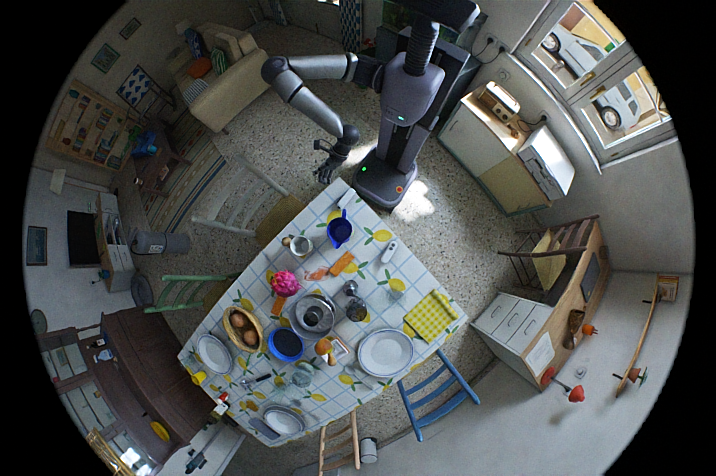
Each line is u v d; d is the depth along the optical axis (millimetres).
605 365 450
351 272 852
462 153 1451
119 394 545
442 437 1165
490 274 1586
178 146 1673
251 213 1022
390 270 850
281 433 823
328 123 484
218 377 840
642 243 408
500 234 1597
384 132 1018
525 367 876
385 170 1378
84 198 1016
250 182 1642
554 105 681
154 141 1239
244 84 1271
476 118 1046
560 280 1472
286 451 1537
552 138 828
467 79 1016
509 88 894
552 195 921
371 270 851
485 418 1048
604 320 686
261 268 857
